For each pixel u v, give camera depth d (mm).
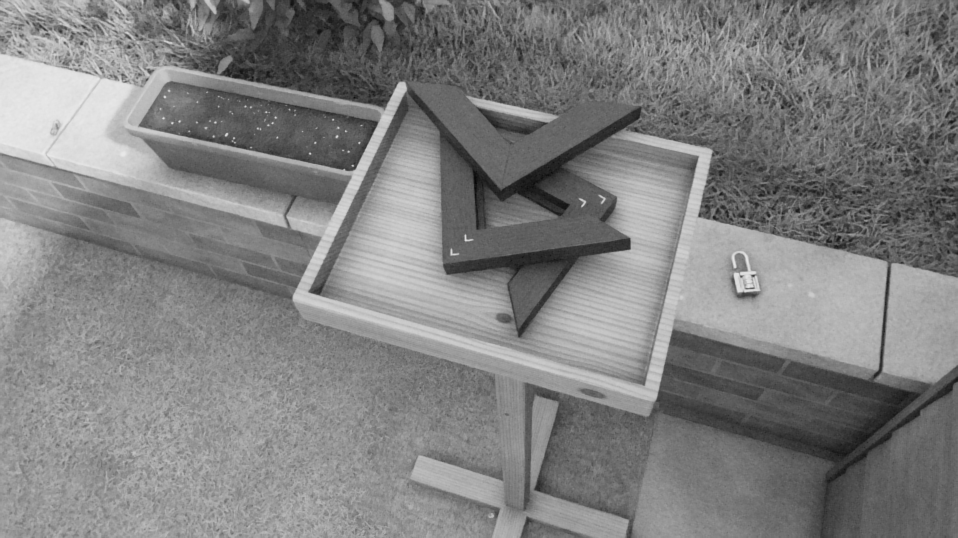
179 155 1572
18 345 1975
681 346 1560
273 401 1872
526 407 1141
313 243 1687
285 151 1493
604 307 738
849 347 1386
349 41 2002
